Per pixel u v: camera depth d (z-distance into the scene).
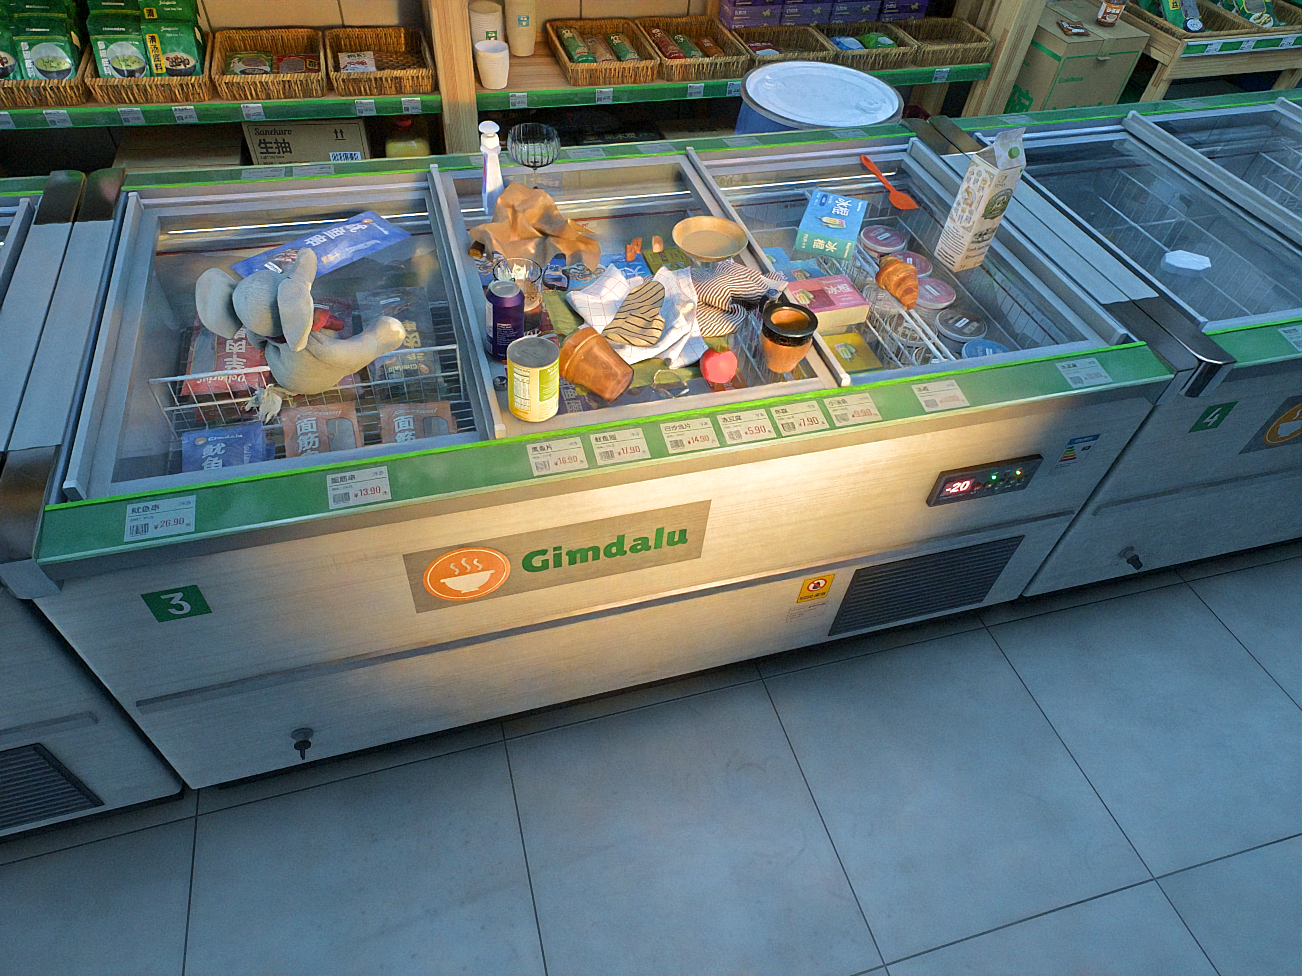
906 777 1.773
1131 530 1.889
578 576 1.416
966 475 1.505
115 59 2.430
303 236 1.697
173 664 1.282
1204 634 2.081
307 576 1.221
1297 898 1.666
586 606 1.491
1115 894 1.643
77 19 2.503
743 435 1.257
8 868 1.550
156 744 1.426
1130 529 1.884
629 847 1.637
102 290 1.384
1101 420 1.519
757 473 1.346
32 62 2.382
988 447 1.480
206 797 1.653
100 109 2.410
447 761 1.730
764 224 1.972
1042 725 1.879
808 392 1.320
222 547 1.089
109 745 1.388
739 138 1.944
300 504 1.108
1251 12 3.162
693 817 1.685
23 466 1.107
